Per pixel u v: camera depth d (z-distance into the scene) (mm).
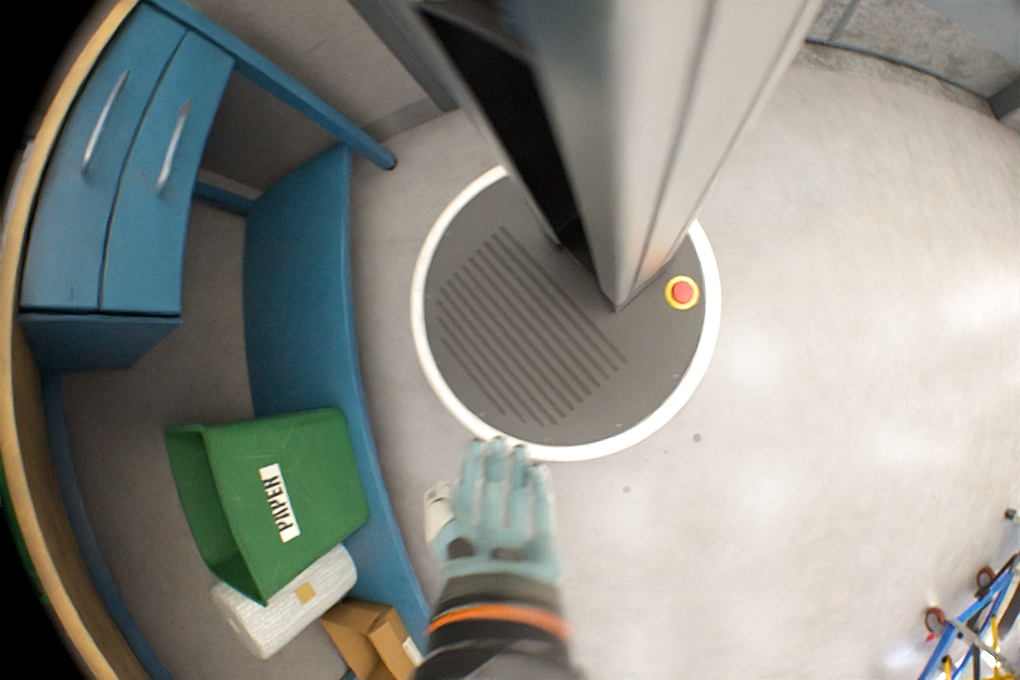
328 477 566
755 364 711
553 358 514
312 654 614
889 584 626
